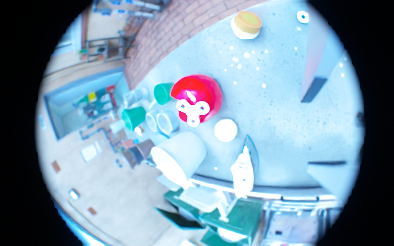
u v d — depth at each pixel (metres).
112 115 1.731
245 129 0.332
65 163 0.988
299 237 0.680
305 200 0.195
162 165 0.481
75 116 2.569
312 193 0.209
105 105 3.415
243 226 1.224
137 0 0.675
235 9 0.615
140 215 2.016
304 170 0.250
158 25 1.105
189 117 0.263
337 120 0.142
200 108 0.246
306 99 0.056
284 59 0.180
